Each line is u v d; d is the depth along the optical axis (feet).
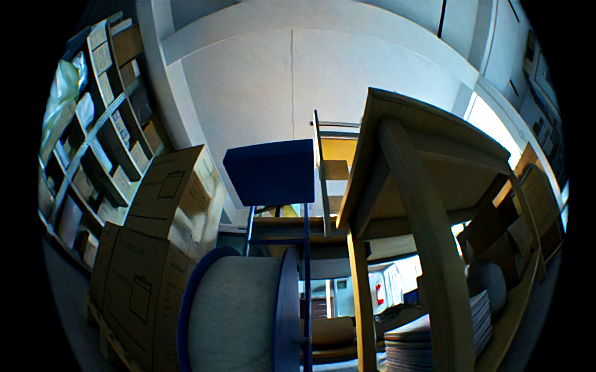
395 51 5.249
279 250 3.933
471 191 1.972
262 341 0.616
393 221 2.362
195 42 3.953
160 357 0.670
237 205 13.356
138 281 0.935
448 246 0.577
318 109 7.708
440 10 2.972
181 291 1.321
